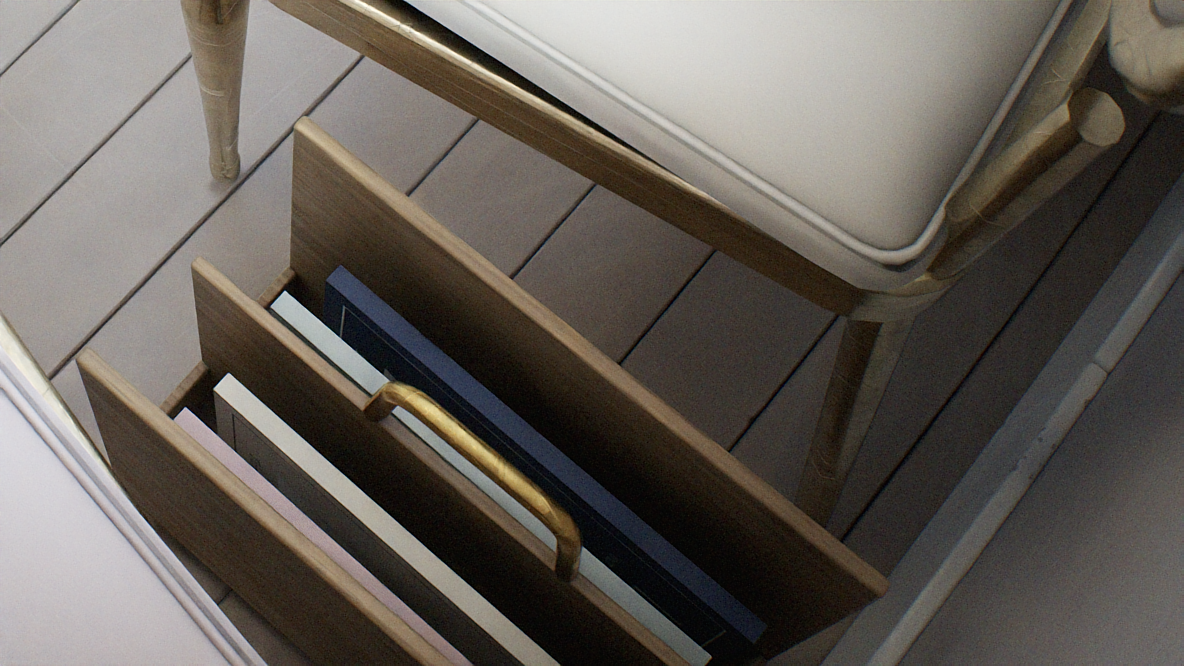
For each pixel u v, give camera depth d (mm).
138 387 1269
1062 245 1294
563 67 860
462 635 980
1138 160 1305
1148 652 622
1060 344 1251
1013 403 1235
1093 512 860
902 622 1028
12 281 1304
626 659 942
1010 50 846
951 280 849
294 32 1376
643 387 912
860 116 831
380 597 940
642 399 909
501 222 1308
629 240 1298
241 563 1042
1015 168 770
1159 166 1302
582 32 857
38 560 760
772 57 842
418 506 1022
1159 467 805
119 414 956
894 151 825
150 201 1325
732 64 842
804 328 1265
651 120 848
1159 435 850
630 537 946
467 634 968
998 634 853
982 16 851
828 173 825
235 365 1092
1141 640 640
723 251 900
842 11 853
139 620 753
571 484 959
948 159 827
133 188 1330
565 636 1000
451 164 1328
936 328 1260
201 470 905
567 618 967
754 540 930
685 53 848
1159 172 1300
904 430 1232
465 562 1040
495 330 982
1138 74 639
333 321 1059
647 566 956
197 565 1217
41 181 1336
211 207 1322
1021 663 773
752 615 926
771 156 831
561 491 972
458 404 996
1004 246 1282
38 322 1291
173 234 1314
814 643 1176
